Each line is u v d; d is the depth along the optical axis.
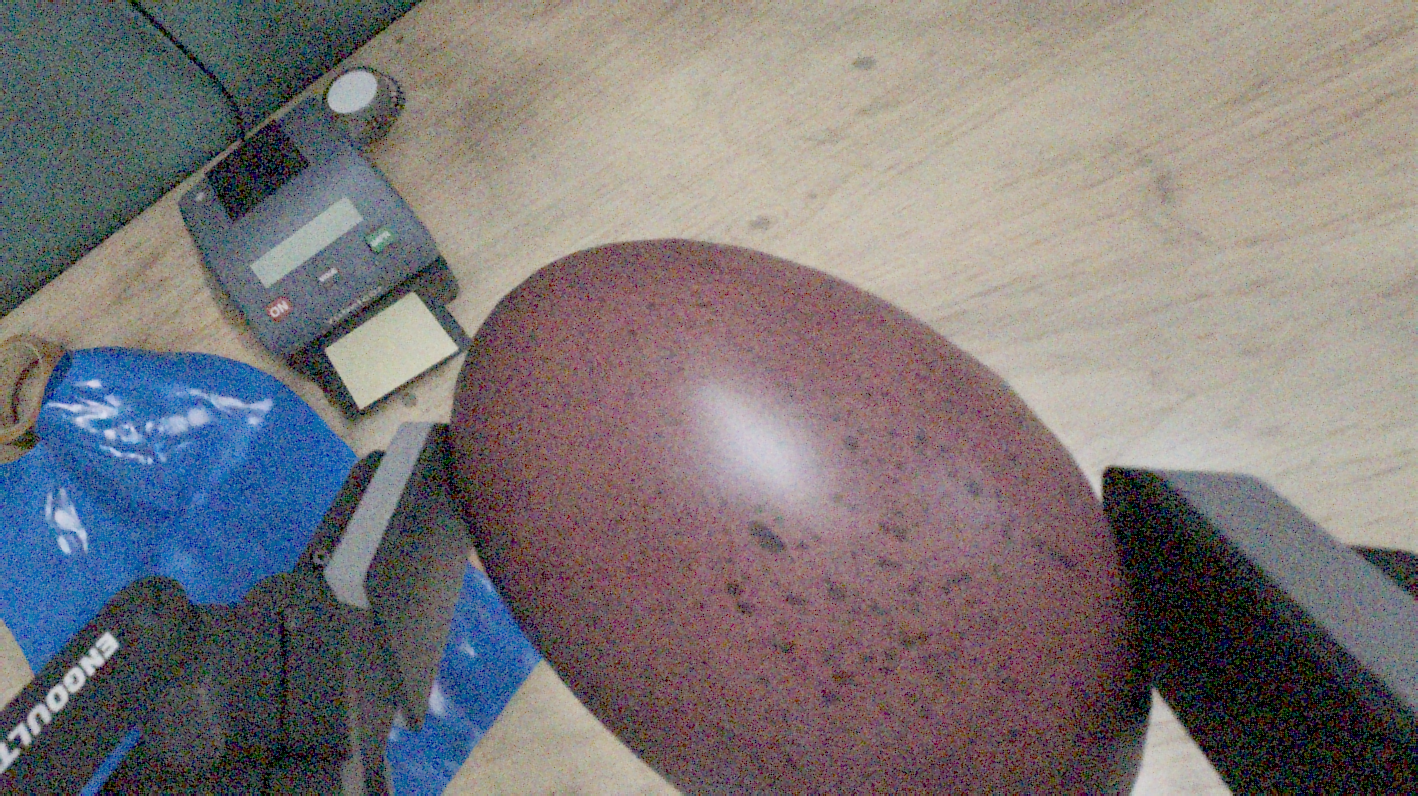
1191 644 0.051
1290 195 0.237
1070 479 0.053
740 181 0.337
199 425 0.433
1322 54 0.246
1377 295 0.218
